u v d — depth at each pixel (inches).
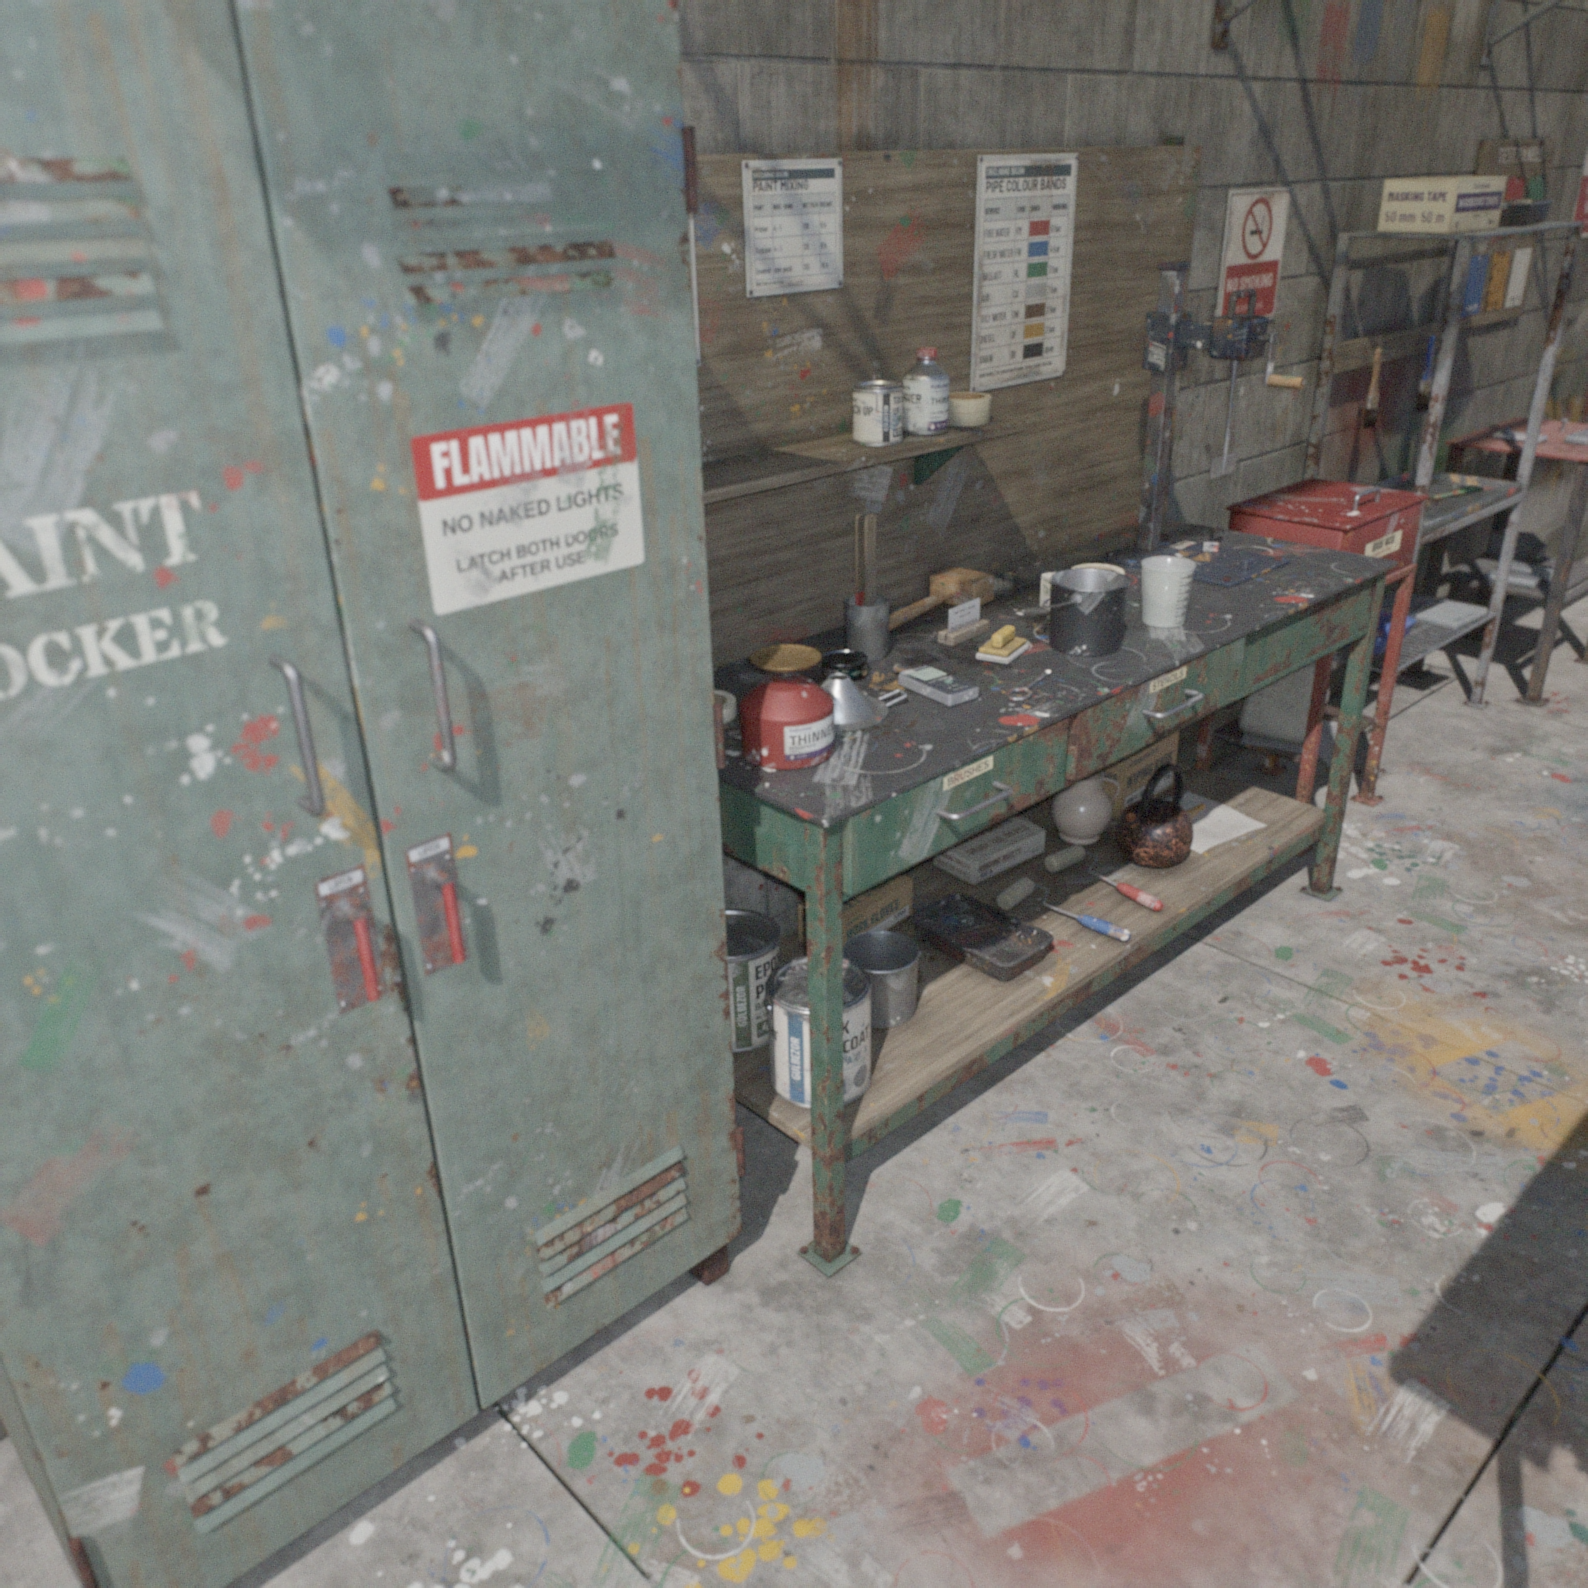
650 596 65.31
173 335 46.94
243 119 46.43
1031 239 106.50
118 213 44.37
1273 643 107.69
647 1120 76.66
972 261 102.79
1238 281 132.31
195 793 52.44
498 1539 71.89
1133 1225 91.95
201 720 51.74
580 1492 74.36
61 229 43.66
